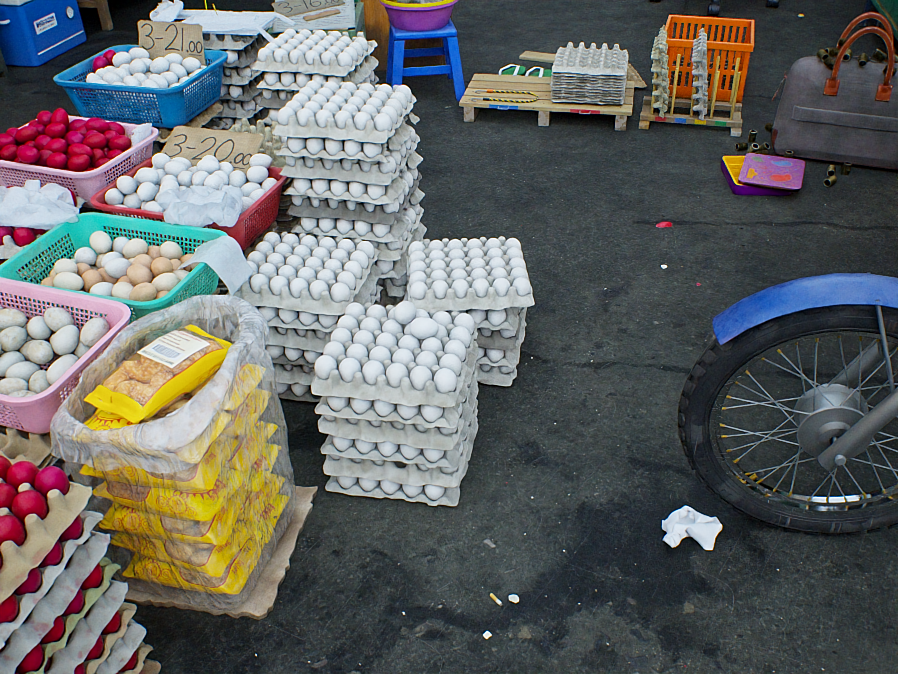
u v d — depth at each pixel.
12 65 4.274
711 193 2.982
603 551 1.707
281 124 2.059
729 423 2.010
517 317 2.108
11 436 1.517
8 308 1.653
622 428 2.002
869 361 1.567
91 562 1.272
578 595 1.622
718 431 1.648
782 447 1.940
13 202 1.906
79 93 2.409
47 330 1.644
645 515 1.782
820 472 1.874
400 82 3.684
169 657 1.529
